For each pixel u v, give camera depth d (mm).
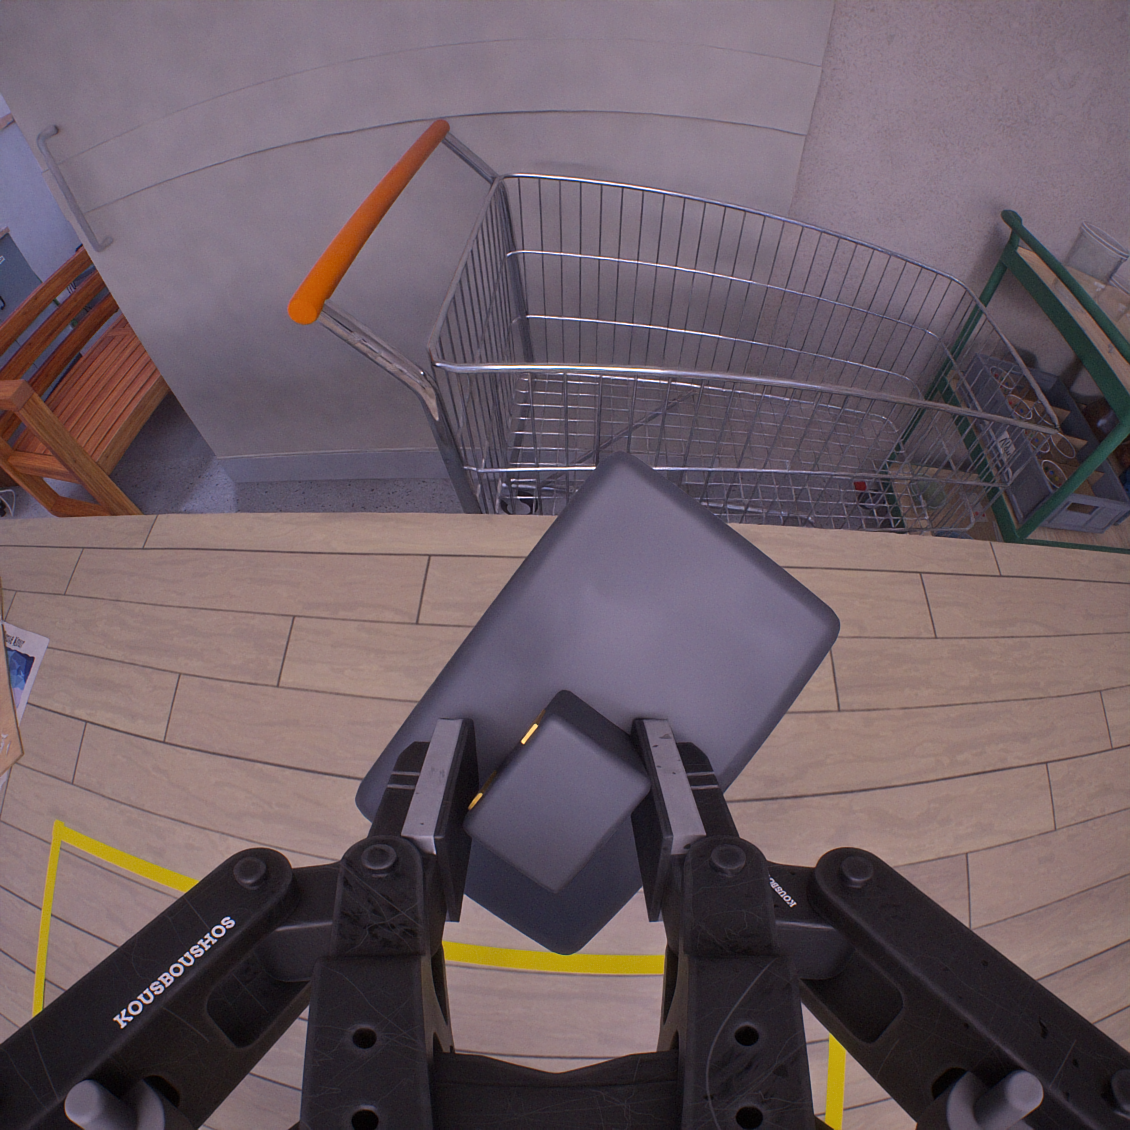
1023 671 433
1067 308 680
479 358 701
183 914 51
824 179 789
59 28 370
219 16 450
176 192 716
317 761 404
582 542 120
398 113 658
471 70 601
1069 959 290
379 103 637
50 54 399
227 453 1436
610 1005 317
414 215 845
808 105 613
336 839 374
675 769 92
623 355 1148
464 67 596
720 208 818
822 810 385
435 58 578
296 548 503
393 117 663
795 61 551
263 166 712
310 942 60
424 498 1526
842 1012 58
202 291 935
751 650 117
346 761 405
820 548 502
